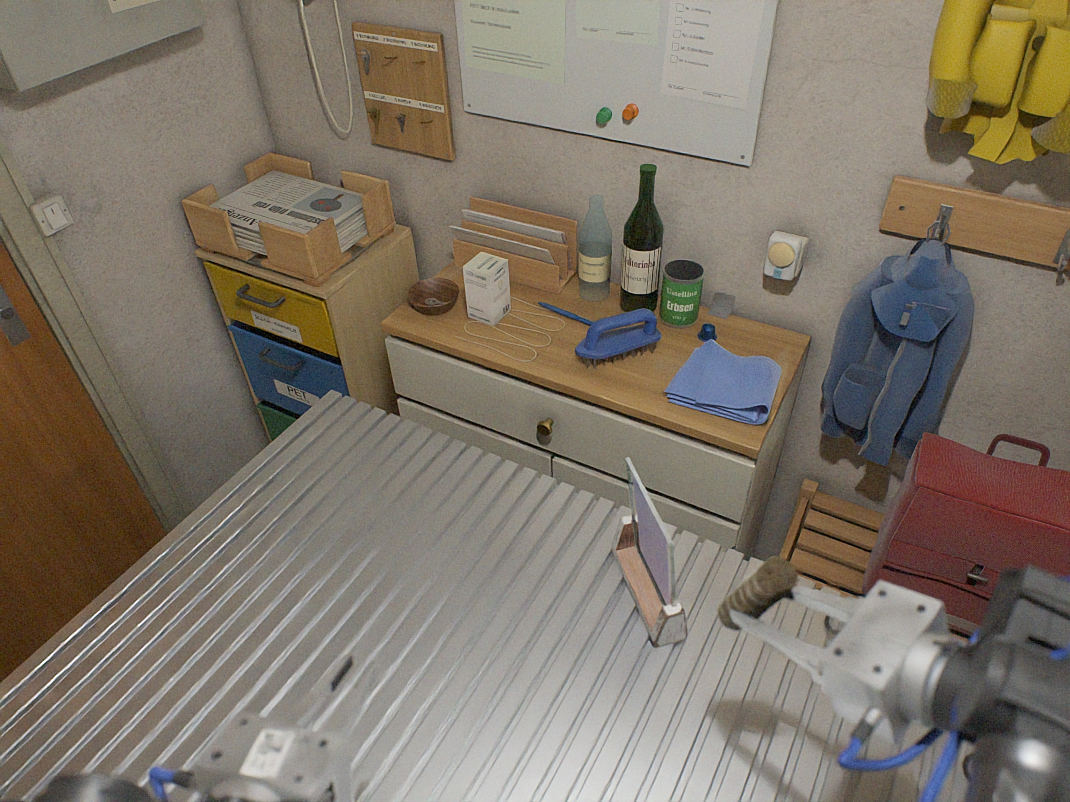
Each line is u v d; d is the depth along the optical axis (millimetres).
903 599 549
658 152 1360
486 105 1465
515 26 1334
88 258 1517
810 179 1253
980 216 1140
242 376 1994
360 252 1669
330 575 1011
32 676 907
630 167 1406
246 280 1686
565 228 1529
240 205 1679
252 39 1675
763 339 1410
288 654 926
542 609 951
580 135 1417
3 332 1415
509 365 1376
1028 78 924
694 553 1021
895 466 1516
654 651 903
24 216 1370
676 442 1281
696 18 1176
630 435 1327
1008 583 496
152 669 906
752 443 1211
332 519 1071
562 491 1095
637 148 1375
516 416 1453
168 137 1589
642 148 1370
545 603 957
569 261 1561
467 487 1106
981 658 439
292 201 1684
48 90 1349
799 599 629
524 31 1331
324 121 1718
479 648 913
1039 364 1248
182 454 1895
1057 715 386
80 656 923
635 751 816
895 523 1291
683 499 1360
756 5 1123
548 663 909
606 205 1482
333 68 1612
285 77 1696
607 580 980
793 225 1317
